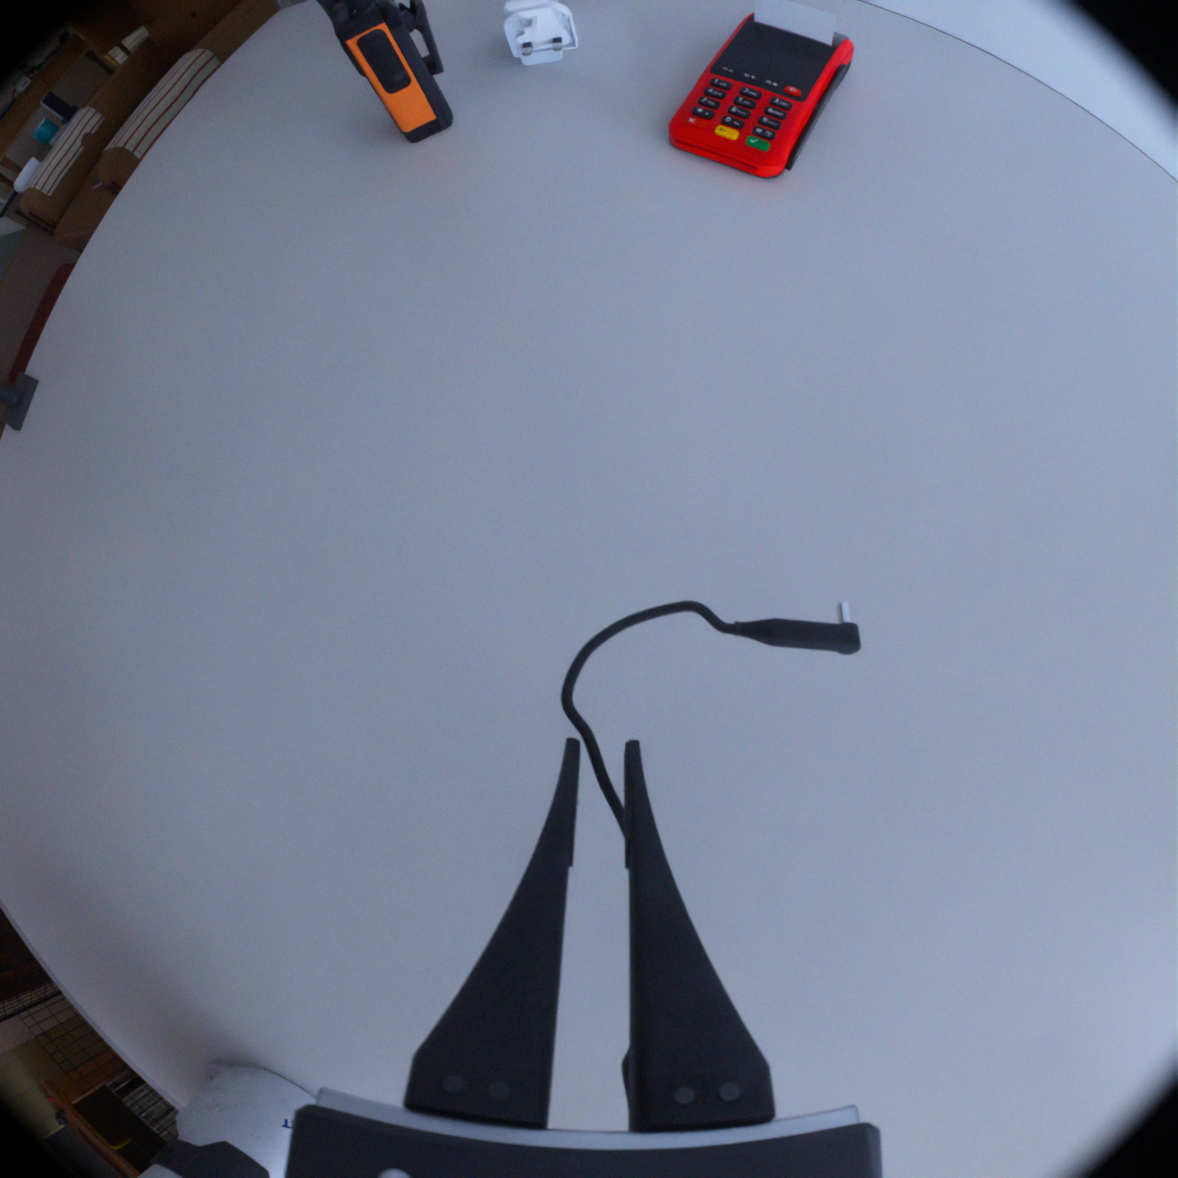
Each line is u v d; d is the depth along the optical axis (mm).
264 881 294
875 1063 226
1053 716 226
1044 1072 196
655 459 269
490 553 280
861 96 258
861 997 233
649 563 267
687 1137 71
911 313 250
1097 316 226
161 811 312
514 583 277
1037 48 193
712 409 266
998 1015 213
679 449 267
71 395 362
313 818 289
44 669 347
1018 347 238
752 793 252
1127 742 213
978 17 203
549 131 292
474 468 284
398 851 280
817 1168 54
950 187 246
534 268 286
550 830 146
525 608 275
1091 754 219
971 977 221
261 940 293
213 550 311
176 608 315
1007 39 207
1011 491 237
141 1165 453
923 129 250
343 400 300
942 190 247
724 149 258
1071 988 203
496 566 279
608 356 276
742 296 266
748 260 266
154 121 599
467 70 310
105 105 727
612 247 279
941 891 231
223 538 310
